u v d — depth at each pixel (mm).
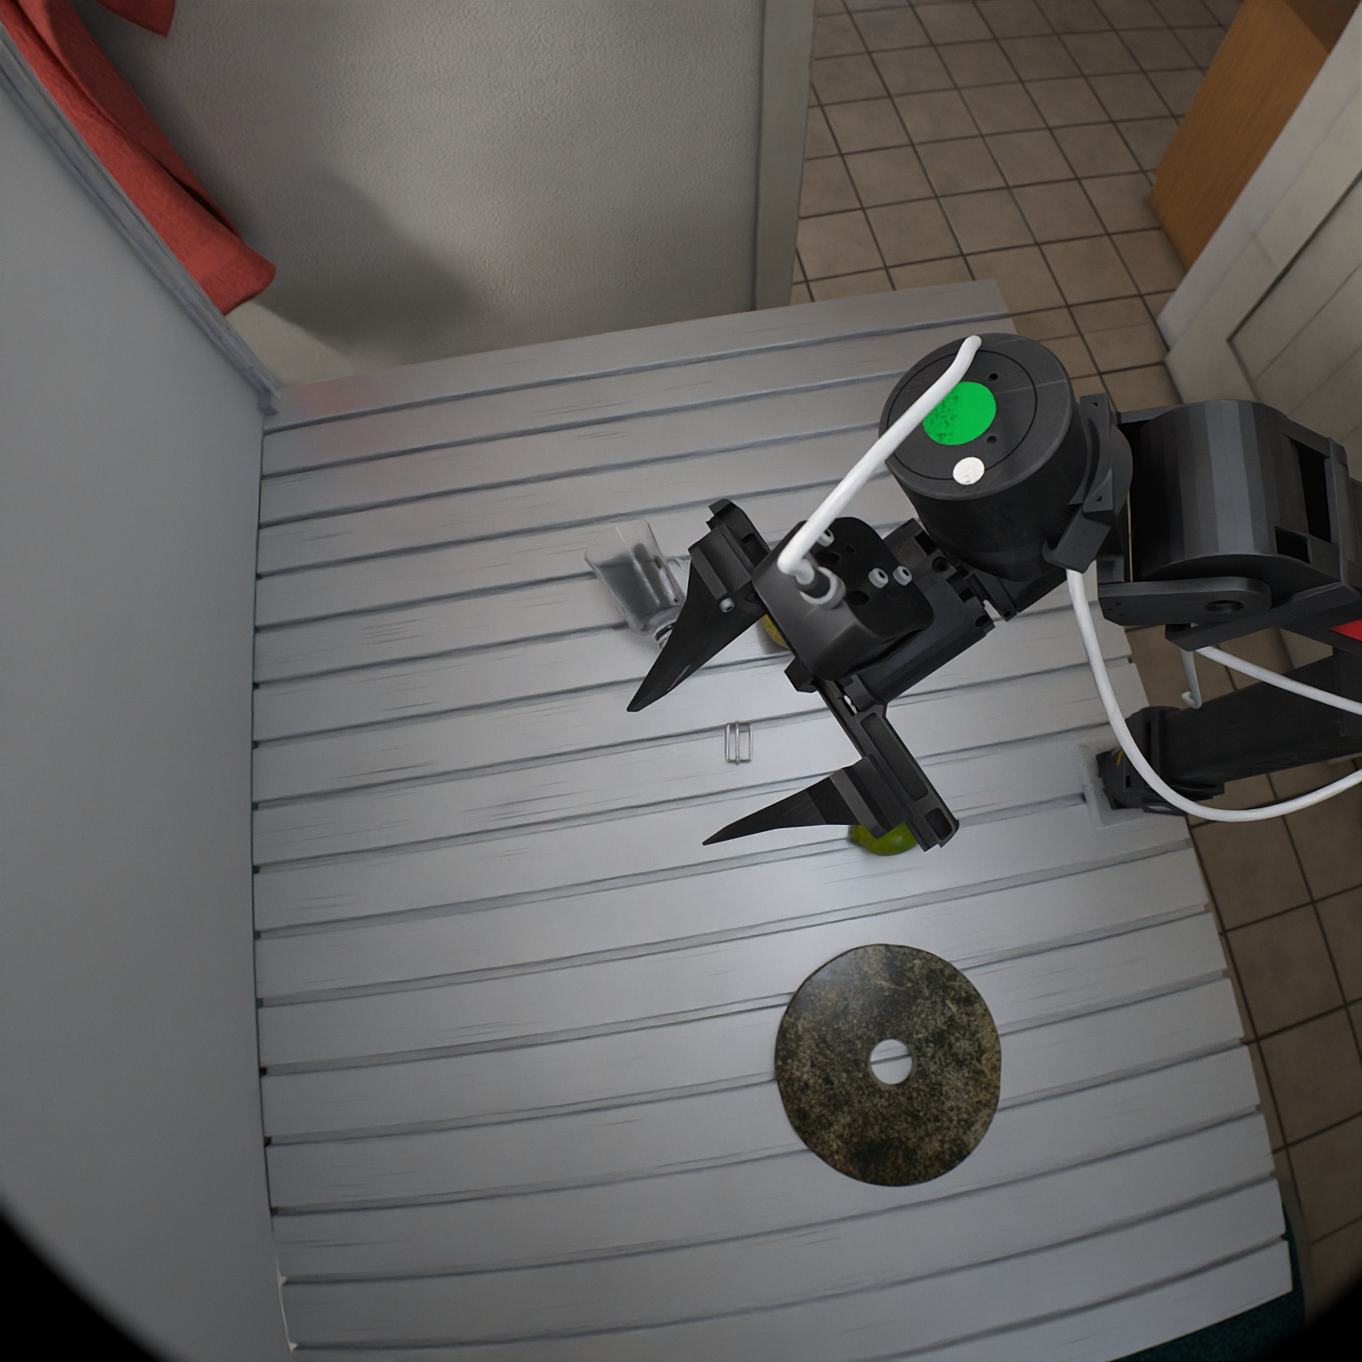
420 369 950
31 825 492
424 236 1121
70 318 601
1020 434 246
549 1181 660
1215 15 2363
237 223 1019
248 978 710
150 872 606
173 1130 558
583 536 870
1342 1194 1263
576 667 819
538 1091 686
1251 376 1599
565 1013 709
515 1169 664
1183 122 1840
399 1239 643
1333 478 273
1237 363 1620
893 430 223
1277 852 1490
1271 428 268
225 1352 519
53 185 586
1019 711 794
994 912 730
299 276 1131
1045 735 794
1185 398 1819
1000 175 2097
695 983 716
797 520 871
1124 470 263
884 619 250
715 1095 683
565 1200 655
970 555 290
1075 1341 600
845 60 2268
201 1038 622
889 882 742
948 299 968
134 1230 481
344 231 1078
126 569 642
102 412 634
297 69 850
